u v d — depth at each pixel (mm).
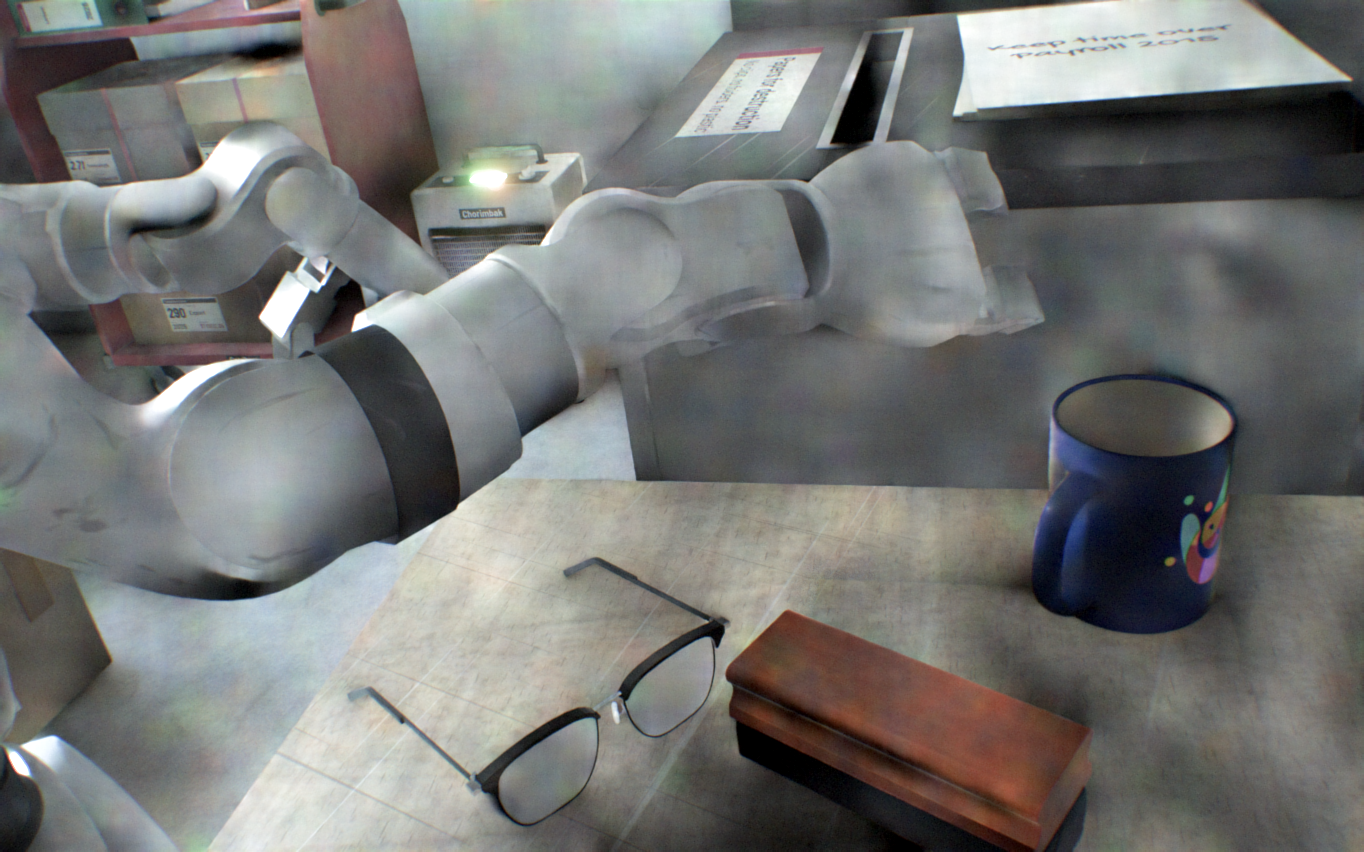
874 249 449
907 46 956
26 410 298
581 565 629
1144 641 547
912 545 637
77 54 2574
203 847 1518
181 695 1800
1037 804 405
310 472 331
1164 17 858
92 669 1857
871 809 468
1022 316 513
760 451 791
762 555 646
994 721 441
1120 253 665
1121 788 473
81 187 624
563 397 386
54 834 520
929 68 885
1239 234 644
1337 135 633
